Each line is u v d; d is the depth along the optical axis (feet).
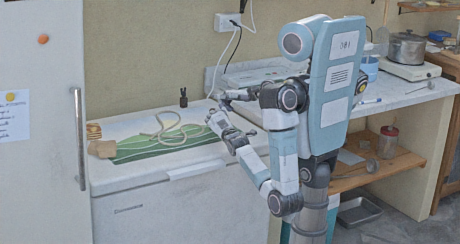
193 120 8.439
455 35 13.082
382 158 10.993
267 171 6.861
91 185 6.629
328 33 6.040
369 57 10.552
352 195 12.439
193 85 9.487
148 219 7.258
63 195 6.164
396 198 11.931
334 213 10.368
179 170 7.175
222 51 9.561
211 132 8.094
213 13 9.190
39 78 5.535
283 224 9.855
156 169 7.052
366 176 10.288
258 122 8.499
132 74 8.779
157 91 9.144
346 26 6.200
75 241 6.463
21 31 5.255
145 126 8.151
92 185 6.623
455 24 12.931
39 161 5.857
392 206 12.086
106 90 8.630
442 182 11.412
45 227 6.174
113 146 7.372
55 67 5.590
